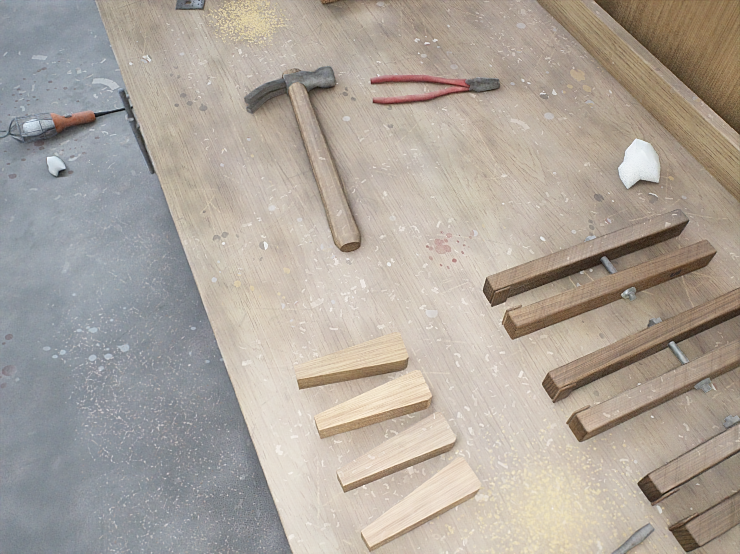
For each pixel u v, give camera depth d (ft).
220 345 2.333
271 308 2.420
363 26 3.385
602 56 3.180
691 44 2.818
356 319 2.395
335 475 2.072
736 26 2.583
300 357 2.306
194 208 2.690
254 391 2.233
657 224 2.517
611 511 2.012
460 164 2.835
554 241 2.600
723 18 2.625
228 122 2.978
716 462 1.996
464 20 3.417
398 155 2.865
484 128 2.962
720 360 2.189
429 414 2.188
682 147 2.898
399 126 2.967
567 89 3.114
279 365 2.289
